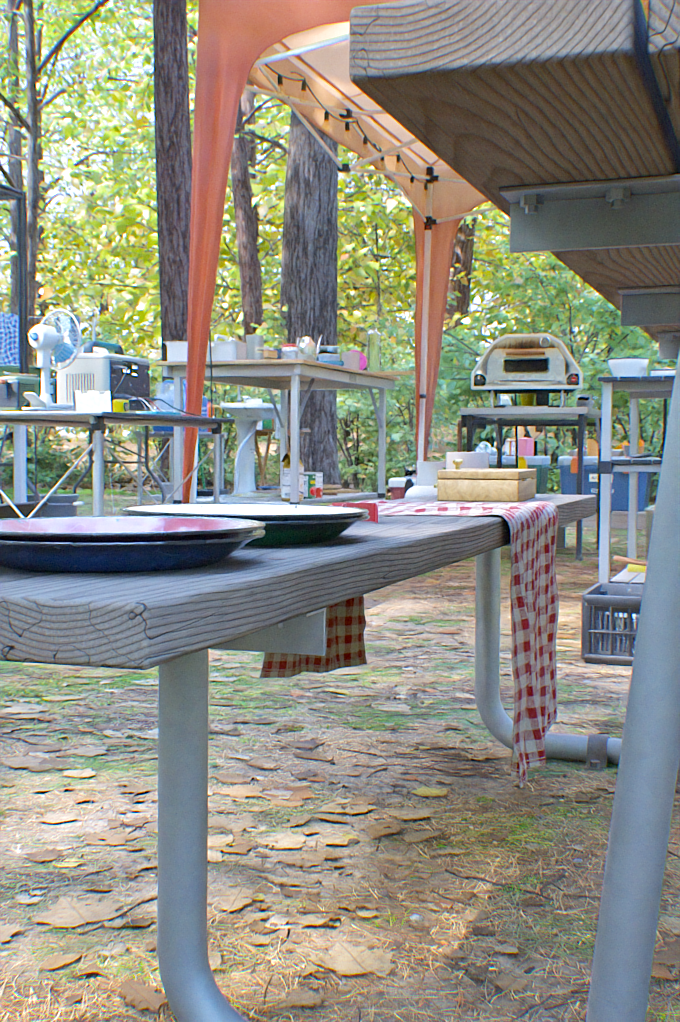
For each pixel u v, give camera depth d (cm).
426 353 731.6
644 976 95.9
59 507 660.6
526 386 617.1
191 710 106.8
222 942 137.6
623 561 359.5
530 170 86.2
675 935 141.4
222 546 90.6
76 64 4493.0
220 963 131.6
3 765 212.3
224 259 3857.6
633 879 95.0
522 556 171.7
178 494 509.9
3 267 4563.7
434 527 141.2
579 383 611.8
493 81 65.6
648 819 94.5
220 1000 108.5
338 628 198.7
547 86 66.5
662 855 95.3
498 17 63.2
